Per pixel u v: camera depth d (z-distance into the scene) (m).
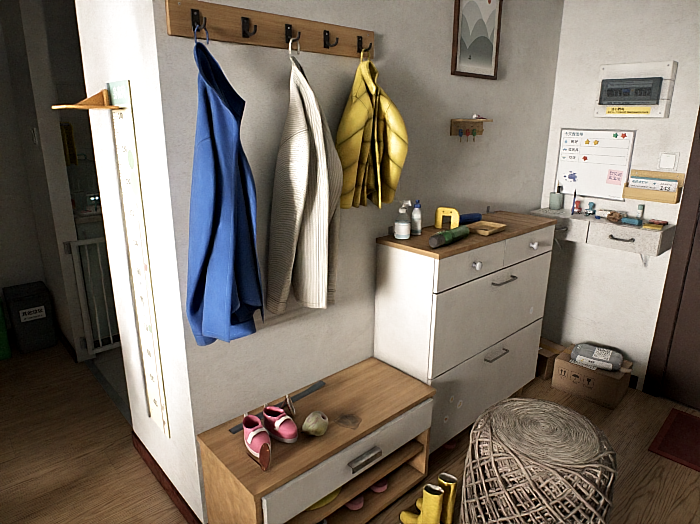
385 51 1.687
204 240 1.206
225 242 1.220
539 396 2.480
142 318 1.635
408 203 1.775
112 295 2.872
